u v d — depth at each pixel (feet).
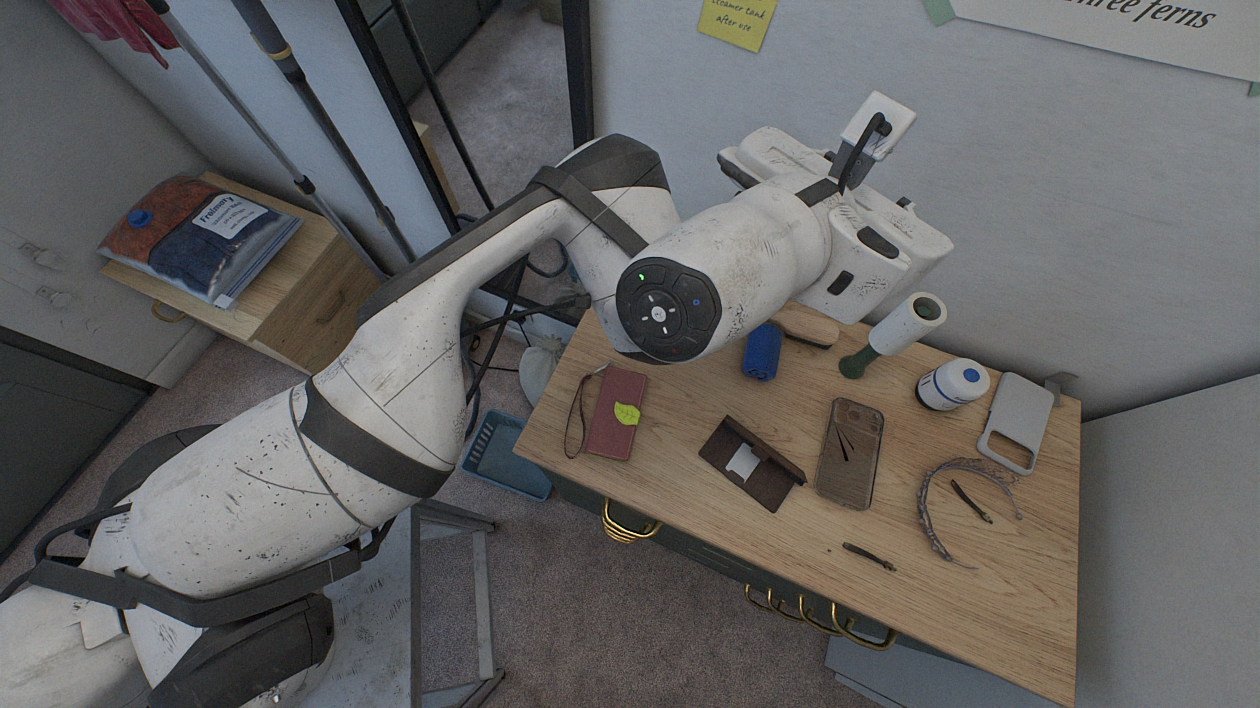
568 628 4.519
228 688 0.932
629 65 2.019
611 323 1.182
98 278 4.538
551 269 3.807
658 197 1.136
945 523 2.283
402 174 3.595
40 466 4.785
